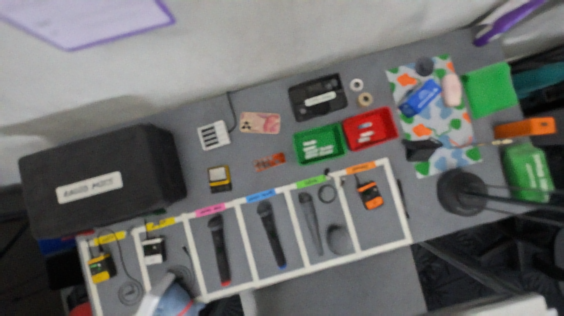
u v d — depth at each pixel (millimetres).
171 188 539
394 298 1109
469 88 632
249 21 393
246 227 624
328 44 550
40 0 242
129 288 617
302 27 452
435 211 625
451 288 1334
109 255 613
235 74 570
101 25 295
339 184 629
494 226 1231
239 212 626
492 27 581
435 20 581
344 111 639
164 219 626
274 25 422
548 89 1133
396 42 648
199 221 625
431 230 622
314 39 510
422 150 581
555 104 1384
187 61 459
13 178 928
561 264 879
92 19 282
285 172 631
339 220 624
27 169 504
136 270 620
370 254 619
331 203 627
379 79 643
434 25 607
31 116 501
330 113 639
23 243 1140
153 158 510
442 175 629
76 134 665
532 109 1383
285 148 634
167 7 318
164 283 563
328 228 623
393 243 620
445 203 597
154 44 384
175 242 623
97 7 268
